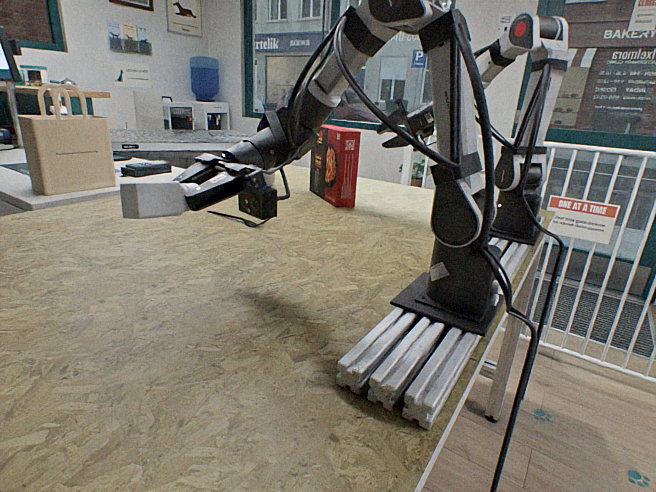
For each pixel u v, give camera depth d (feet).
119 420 1.245
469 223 1.589
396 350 1.499
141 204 1.588
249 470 1.105
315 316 1.886
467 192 1.594
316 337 1.724
